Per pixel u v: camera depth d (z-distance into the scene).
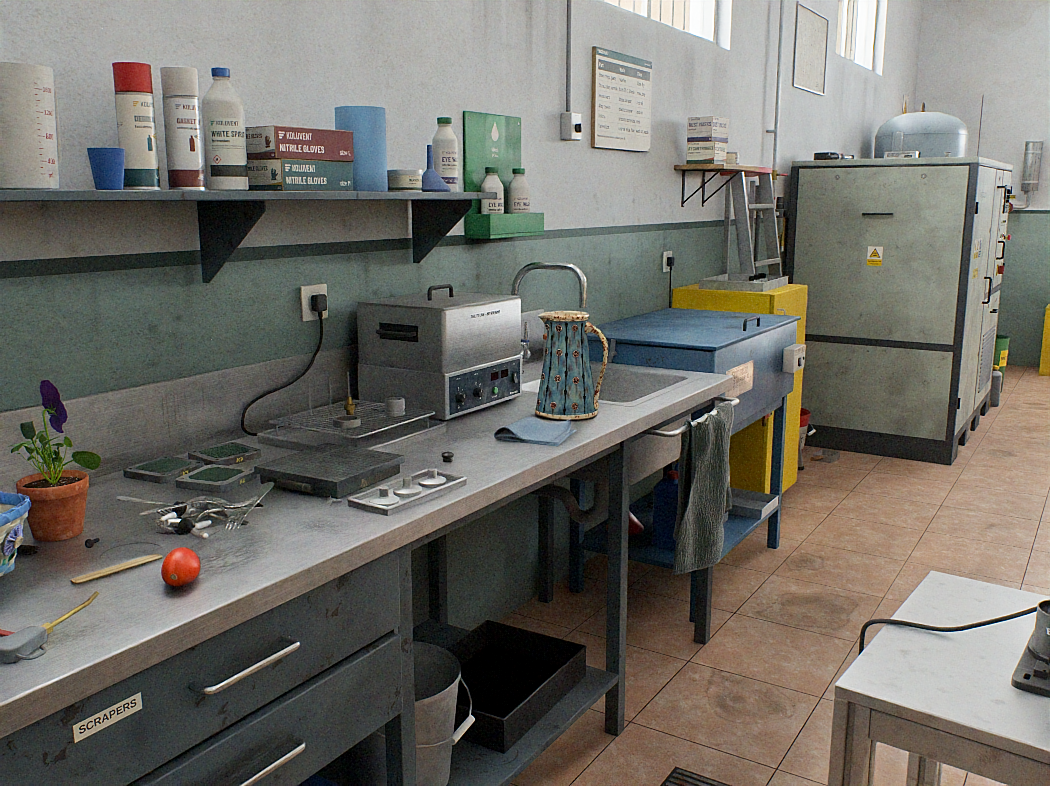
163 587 1.297
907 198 4.835
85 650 1.116
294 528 1.527
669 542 3.240
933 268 4.824
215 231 1.933
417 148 2.533
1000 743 0.944
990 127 7.674
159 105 1.856
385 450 1.977
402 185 2.265
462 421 2.255
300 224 2.205
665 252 3.944
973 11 7.600
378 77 2.376
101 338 1.803
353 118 2.124
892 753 2.388
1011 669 1.073
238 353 2.089
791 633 3.046
